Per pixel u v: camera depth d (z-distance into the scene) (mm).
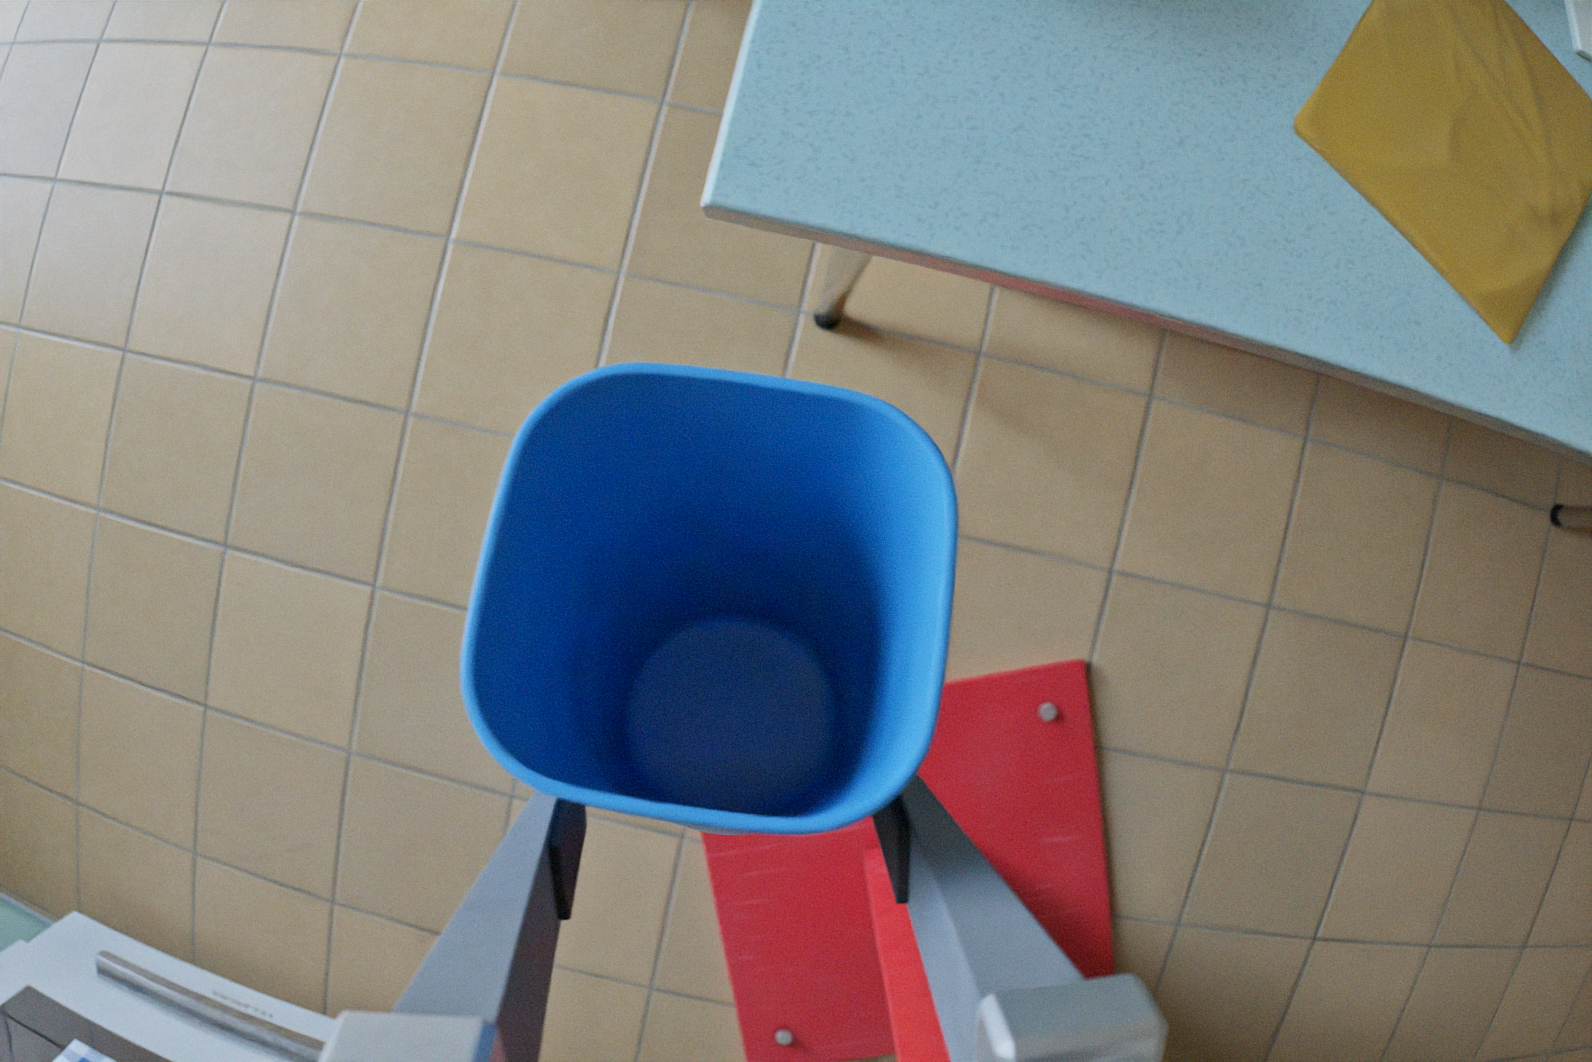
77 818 1246
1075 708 1249
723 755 241
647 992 1270
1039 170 457
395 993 1265
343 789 1250
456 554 1238
